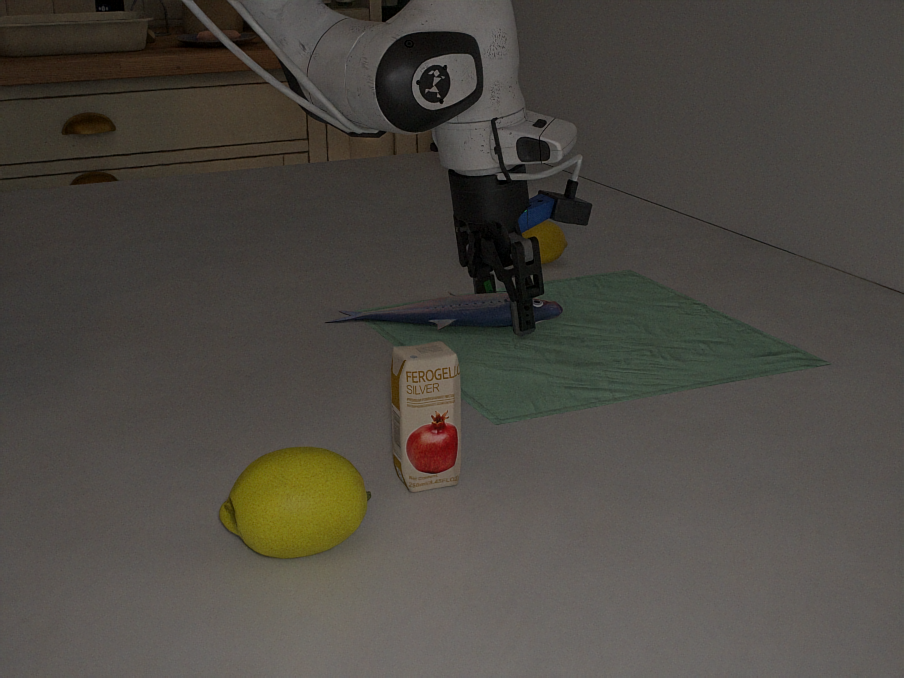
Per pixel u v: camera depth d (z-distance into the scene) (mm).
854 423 1071
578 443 1037
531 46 2121
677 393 1140
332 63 1147
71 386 1171
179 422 1087
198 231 1720
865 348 1248
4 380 1188
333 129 2736
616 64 1891
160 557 863
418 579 832
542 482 968
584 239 1659
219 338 1296
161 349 1266
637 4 1817
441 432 940
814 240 1543
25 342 1290
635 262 1551
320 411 1108
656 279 1481
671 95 1773
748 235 1660
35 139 2487
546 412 1098
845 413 1092
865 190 1451
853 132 1455
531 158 1189
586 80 1976
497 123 1184
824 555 857
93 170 2552
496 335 1294
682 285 1457
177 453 1026
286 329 1321
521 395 1136
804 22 1504
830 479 968
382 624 781
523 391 1146
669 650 750
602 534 888
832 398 1125
